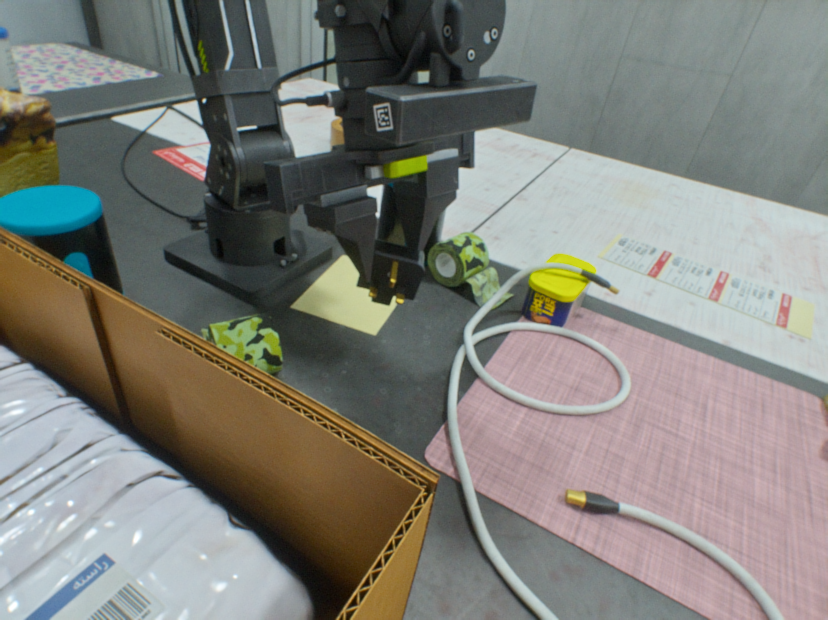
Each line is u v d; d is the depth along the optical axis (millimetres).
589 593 336
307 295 574
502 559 340
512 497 387
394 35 300
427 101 278
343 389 462
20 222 421
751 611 336
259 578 242
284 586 248
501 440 431
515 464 413
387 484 212
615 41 2021
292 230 662
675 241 799
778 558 369
